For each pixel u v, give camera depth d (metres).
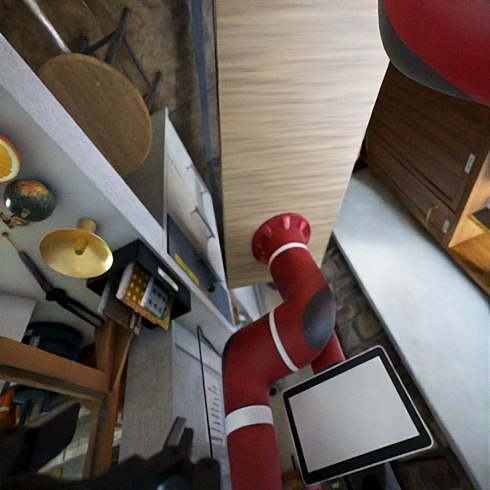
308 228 0.818
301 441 0.527
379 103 1.377
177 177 1.081
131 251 0.575
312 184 0.714
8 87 0.369
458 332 1.092
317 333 0.520
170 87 1.292
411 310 1.204
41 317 0.705
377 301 1.284
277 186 0.692
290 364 0.532
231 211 0.715
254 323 0.599
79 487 0.083
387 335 1.243
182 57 1.219
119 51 1.153
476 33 0.169
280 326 0.540
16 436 0.117
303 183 0.705
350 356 1.343
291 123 0.581
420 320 1.168
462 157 0.980
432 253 1.309
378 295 1.298
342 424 0.499
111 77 0.657
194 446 0.713
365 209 1.609
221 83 0.494
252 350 0.556
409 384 1.124
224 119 0.542
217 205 1.214
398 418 0.456
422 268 1.288
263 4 0.429
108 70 0.646
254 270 0.918
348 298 1.452
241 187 0.668
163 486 0.116
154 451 0.586
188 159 1.412
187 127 1.444
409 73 0.230
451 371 1.032
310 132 0.606
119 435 1.476
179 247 0.823
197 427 0.762
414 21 0.193
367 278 1.367
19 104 0.378
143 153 0.806
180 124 1.424
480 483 0.856
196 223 1.115
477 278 1.128
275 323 0.550
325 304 0.555
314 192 0.735
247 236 0.795
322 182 0.717
